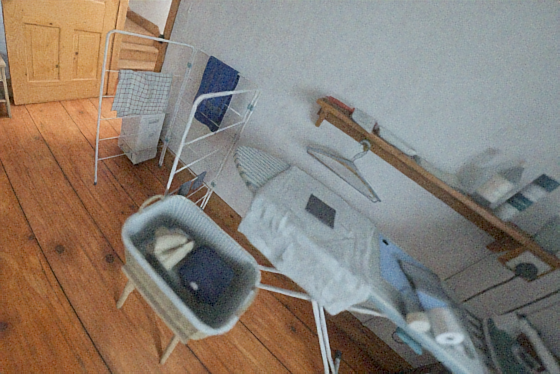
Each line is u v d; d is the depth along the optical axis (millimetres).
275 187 805
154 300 682
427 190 875
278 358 1022
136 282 703
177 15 1446
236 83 1231
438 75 782
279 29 1093
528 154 678
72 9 1553
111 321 876
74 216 1170
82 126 1778
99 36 1862
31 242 967
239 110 1347
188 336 633
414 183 914
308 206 788
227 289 812
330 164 1115
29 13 1352
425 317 511
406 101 865
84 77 1975
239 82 1301
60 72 1757
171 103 1678
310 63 1052
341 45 954
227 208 1577
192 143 1646
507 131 699
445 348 510
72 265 978
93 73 2025
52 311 809
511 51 648
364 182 979
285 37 1087
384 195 997
